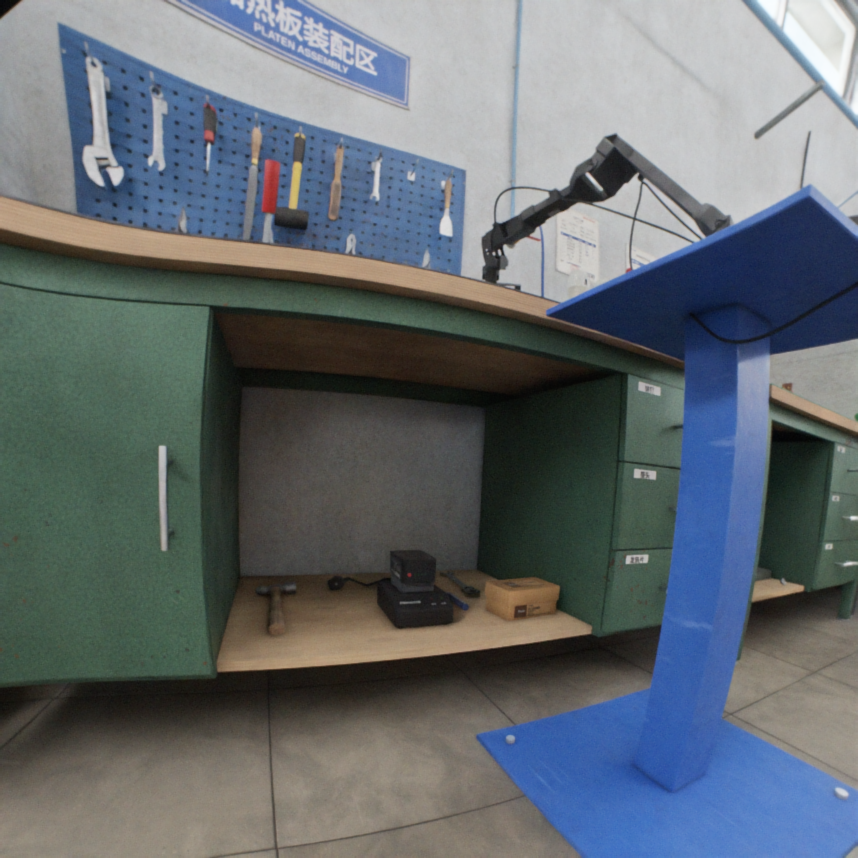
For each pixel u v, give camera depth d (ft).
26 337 1.479
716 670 2.015
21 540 1.576
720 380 1.850
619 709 3.047
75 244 1.429
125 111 3.039
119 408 1.674
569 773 2.307
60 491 1.618
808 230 1.133
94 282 1.555
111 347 1.617
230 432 2.998
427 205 4.217
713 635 1.942
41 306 1.483
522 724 2.854
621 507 2.882
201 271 1.721
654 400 2.879
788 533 4.809
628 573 3.001
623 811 1.958
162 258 1.566
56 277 1.499
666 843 1.708
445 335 2.303
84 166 2.992
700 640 1.993
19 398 1.501
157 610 1.867
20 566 1.586
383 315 2.104
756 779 2.102
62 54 2.855
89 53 2.781
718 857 1.596
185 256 1.598
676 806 1.957
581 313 2.173
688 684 2.043
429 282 2.053
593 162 2.194
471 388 4.576
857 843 1.657
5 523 1.542
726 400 1.830
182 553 1.886
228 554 2.993
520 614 3.236
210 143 3.206
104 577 1.746
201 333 1.767
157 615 1.870
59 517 1.630
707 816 1.857
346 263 1.882
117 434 1.688
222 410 2.483
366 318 2.074
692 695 2.014
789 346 2.104
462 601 3.458
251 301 1.844
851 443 4.453
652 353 2.738
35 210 1.367
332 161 3.751
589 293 1.931
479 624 3.093
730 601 1.964
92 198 3.043
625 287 1.776
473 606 3.522
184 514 1.866
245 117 3.375
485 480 4.735
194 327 1.750
